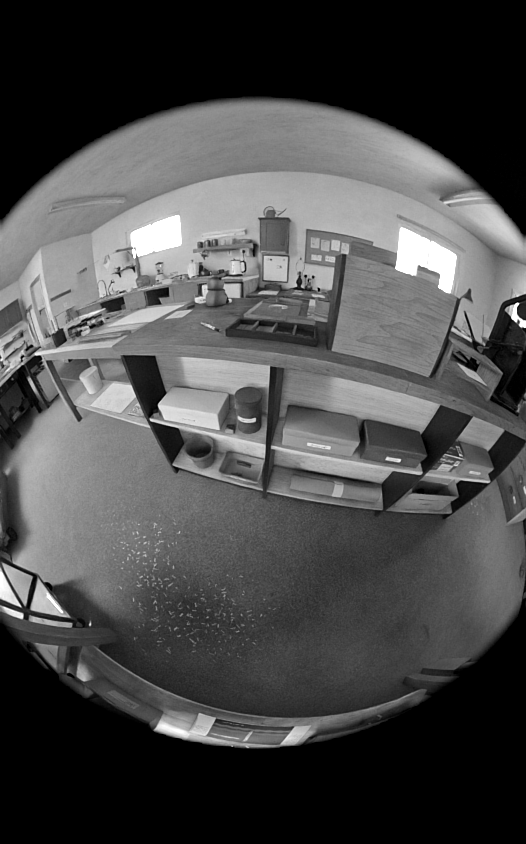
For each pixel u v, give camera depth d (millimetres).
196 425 845
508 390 381
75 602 483
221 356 523
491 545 572
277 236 1739
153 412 873
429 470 628
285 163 868
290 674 387
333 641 511
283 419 877
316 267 2044
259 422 803
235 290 1945
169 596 688
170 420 866
